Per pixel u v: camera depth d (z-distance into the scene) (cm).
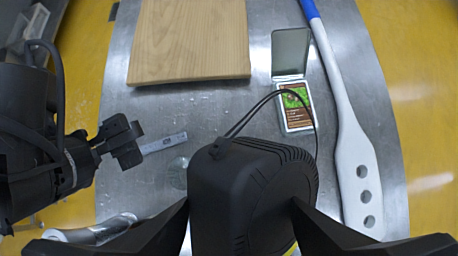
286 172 10.6
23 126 9.1
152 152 40.4
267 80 43.0
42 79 11.4
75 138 19.0
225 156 10.4
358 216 33.3
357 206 33.8
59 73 14.2
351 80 42.4
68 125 137.6
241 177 8.9
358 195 34.2
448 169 116.6
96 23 160.4
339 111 39.0
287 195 11.1
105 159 40.5
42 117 12.0
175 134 40.2
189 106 42.4
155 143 40.2
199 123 41.4
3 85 8.6
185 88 43.3
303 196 12.3
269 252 10.8
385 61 139.3
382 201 33.9
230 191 8.8
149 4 46.3
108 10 163.3
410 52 140.9
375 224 32.7
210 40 42.5
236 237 9.1
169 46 42.7
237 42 42.1
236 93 42.6
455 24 149.1
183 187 38.6
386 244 5.0
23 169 10.2
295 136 40.0
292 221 11.1
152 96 43.3
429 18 150.4
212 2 45.2
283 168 10.4
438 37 144.7
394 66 138.1
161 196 38.3
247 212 9.2
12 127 8.4
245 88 42.8
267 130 40.5
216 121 41.4
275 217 10.6
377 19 149.4
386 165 37.7
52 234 19.1
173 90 43.4
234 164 9.6
